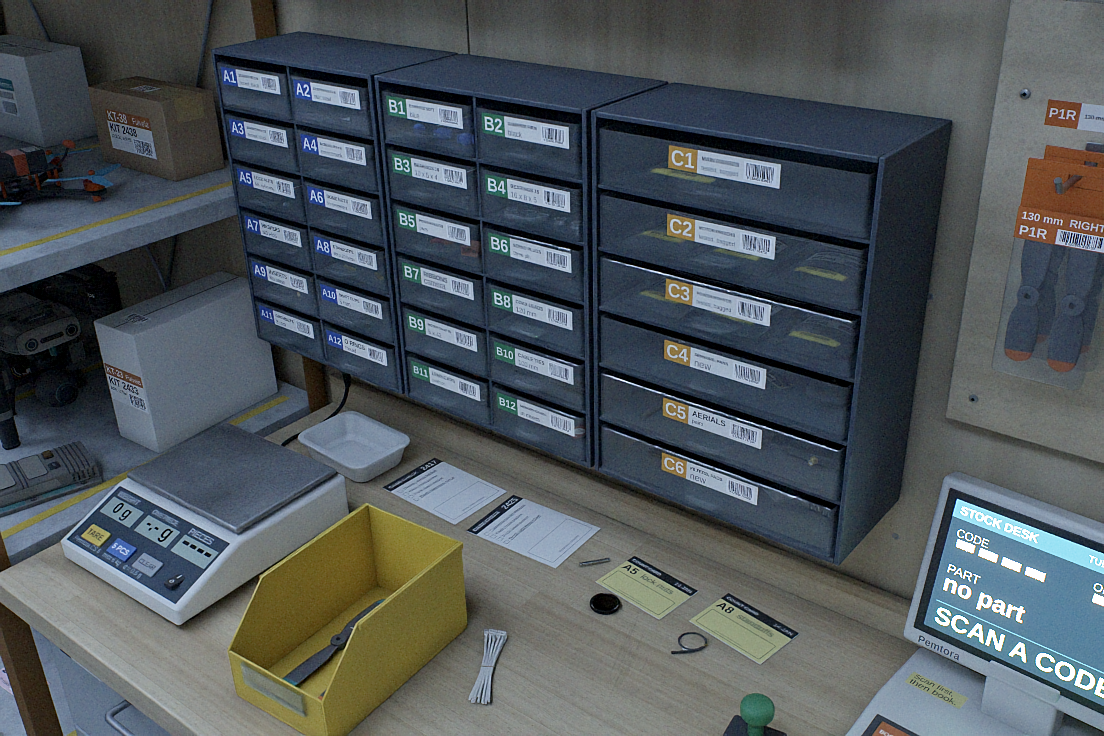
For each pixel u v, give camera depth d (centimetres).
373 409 175.8
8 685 179.0
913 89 103.5
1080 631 102.5
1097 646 101.7
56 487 159.4
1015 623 106.5
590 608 133.2
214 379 174.1
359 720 117.3
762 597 134.1
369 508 132.3
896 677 116.2
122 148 171.5
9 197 155.6
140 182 166.0
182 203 156.2
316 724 113.7
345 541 130.5
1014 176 98.5
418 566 131.2
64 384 175.8
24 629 150.8
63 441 173.2
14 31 206.3
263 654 123.4
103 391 188.1
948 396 113.1
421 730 116.3
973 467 114.3
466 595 136.2
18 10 202.5
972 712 111.5
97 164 175.5
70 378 177.8
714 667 123.5
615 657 125.4
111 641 130.5
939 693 113.9
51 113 184.5
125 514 143.3
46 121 184.2
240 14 162.3
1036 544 104.2
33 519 153.9
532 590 136.7
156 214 152.1
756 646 126.2
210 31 168.4
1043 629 104.8
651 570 139.3
